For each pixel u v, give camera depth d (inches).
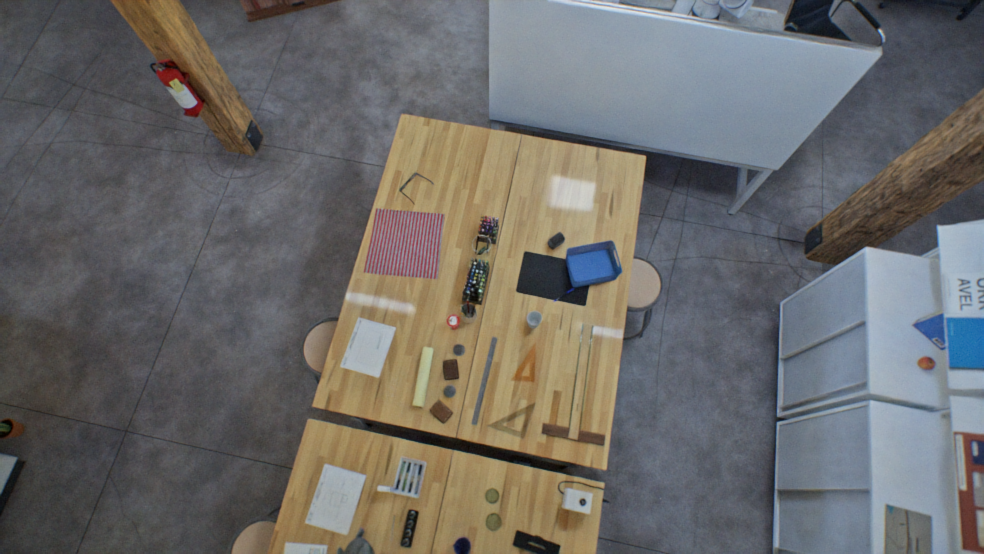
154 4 129.56
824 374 136.30
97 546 146.35
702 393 158.98
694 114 137.85
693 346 163.54
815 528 128.01
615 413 157.21
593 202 136.90
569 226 134.77
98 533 147.40
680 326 165.57
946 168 123.10
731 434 155.19
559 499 114.26
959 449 99.15
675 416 156.88
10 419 152.68
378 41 201.54
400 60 198.65
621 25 117.63
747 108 132.22
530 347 124.86
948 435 113.27
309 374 161.23
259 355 163.16
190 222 177.65
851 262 132.40
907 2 206.60
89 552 145.89
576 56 128.31
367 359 124.07
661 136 148.19
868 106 191.31
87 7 207.50
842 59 113.98
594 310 127.68
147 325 166.34
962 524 95.26
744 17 168.51
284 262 172.91
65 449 154.56
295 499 114.45
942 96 192.57
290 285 170.38
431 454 117.29
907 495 109.52
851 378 125.21
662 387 159.59
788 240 174.88
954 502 109.07
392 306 128.19
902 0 206.93
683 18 114.37
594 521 112.85
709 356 162.53
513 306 128.07
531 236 133.92
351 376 122.85
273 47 200.84
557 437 118.35
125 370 161.85
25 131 189.39
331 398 121.26
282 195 180.74
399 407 120.56
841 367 129.82
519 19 121.81
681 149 151.46
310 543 111.70
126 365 162.34
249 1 198.87
